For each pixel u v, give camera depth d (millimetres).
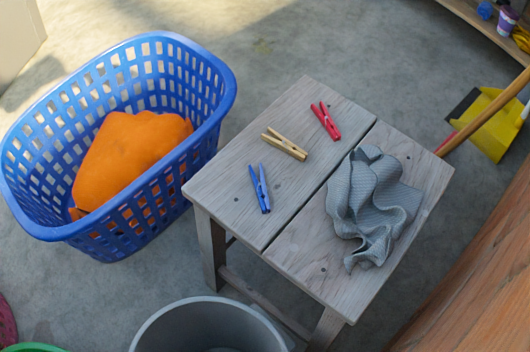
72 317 892
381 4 1521
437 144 1166
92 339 868
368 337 887
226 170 612
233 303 619
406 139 647
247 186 599
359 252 537
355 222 555
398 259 544
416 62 1345
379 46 1380
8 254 964
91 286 936
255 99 1237
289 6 1486
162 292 937
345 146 637
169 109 1116
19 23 1194
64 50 1378
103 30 1426
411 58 1355
